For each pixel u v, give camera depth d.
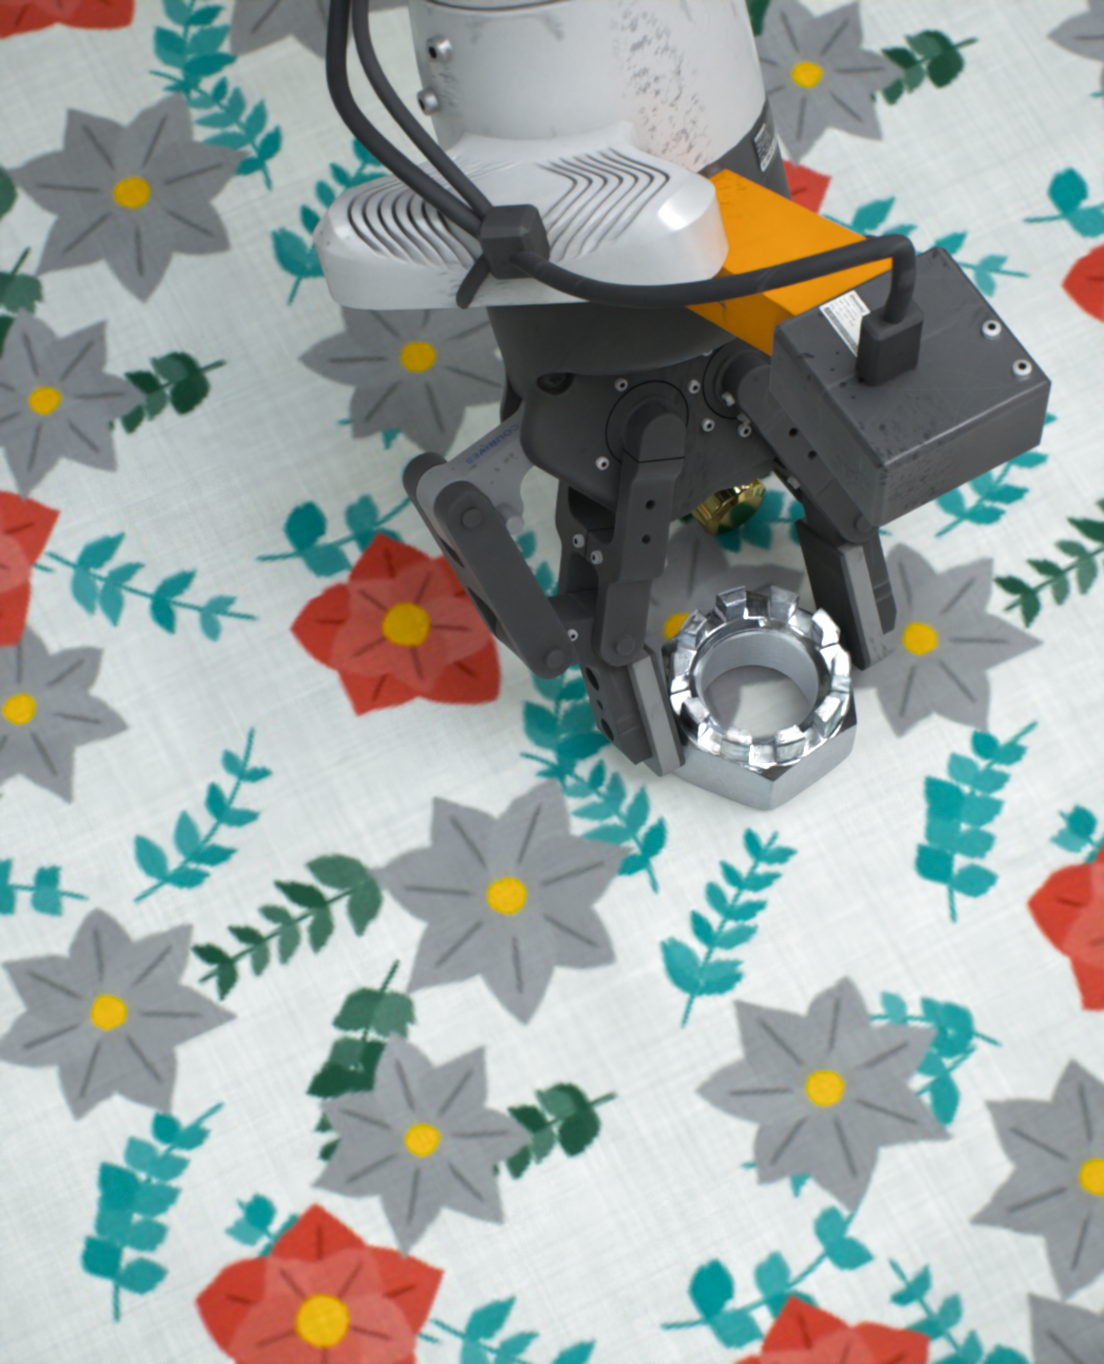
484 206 0.855
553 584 1.044
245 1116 0.984
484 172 0.881
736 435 0.966
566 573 0.985
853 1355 0.960
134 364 1.070
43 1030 0.992
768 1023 0.994
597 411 0.944
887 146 1.099
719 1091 0.987
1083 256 1.085
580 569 0.985
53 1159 0.979
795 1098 0.986
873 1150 0.981
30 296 1.078
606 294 0.818
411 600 1.042
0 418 1.063
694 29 0.882
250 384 1.067
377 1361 0.959
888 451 0.810
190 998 0.996
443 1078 0.988
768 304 0.843
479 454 0.947
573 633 0.972
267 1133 0.982
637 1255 0.970
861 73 1.109
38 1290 0.965
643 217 0.849
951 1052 0.992
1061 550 1.049
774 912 1.007
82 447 1.059
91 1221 0.972
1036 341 1.074
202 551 1.047
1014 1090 0.988
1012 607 1.042
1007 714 1.029
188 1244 0.970
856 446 0.814
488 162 0.883
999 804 1.019
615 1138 0.982
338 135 1.099
